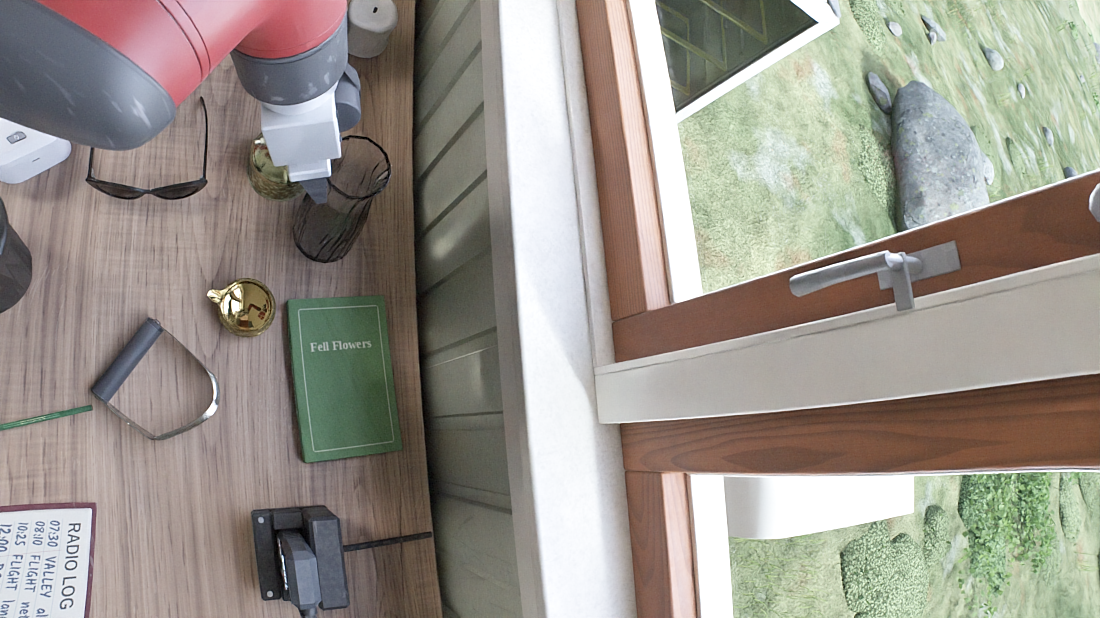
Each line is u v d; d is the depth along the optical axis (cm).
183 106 62.5
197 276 60.5
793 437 36.8
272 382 63.1
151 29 19.3
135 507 51.8
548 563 46.7
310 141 40.5
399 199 76.1
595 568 48.9
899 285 28.0
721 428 42.4
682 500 48.7
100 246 54.8
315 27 30.5
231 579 55.4
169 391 56.4
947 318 26.1
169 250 59.2
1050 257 23.3
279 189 64.4
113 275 55.2
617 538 50.7
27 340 49.2
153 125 21.5
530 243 52.3
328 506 63.4
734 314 41.7
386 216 74.7
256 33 28.2
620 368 49.5
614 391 50.2
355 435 65.3
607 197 55.5
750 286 40.5
